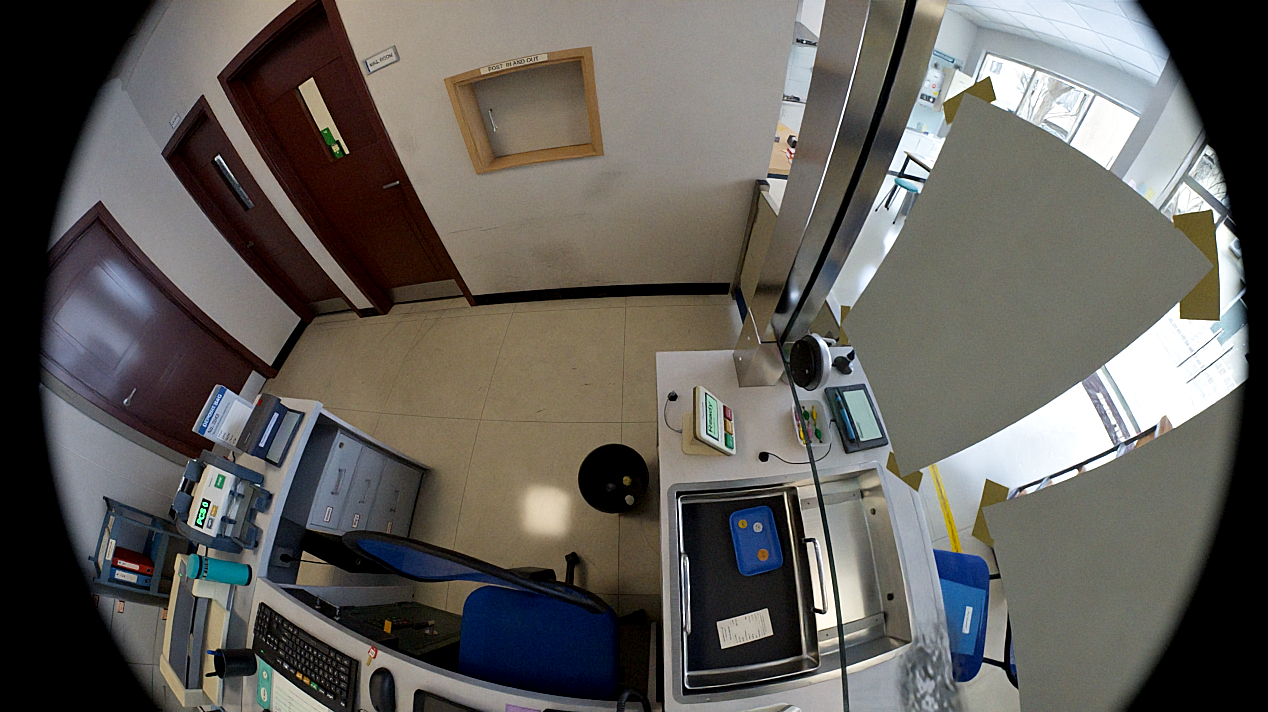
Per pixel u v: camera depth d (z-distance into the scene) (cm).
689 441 60.4
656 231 161.0
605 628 61.9
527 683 51.2
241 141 72.5
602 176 133.9
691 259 176.9
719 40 83.1
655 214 152.1
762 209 132.5
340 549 78.1
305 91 101.1
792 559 52.0
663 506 54.6
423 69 81.9
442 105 96.7
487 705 31.9
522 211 147.3
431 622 67.4
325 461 75.6
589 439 143.7
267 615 30.5
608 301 199.2
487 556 109.7
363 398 159.3
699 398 54.1
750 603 47.7
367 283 183.4
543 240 163.7
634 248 170.4
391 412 153.3
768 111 105.3
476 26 73.0
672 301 196.8
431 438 143.8
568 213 150.3
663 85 99.3
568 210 148.8
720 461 59.3
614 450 116.8
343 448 84.4
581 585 104.0
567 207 147.3
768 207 125.1
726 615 46.7
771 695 31.8
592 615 64.0
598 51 87.4
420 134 105.2
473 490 127.9
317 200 127.3
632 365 168.5
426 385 164.7
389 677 31.0
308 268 169.2
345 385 165.9
